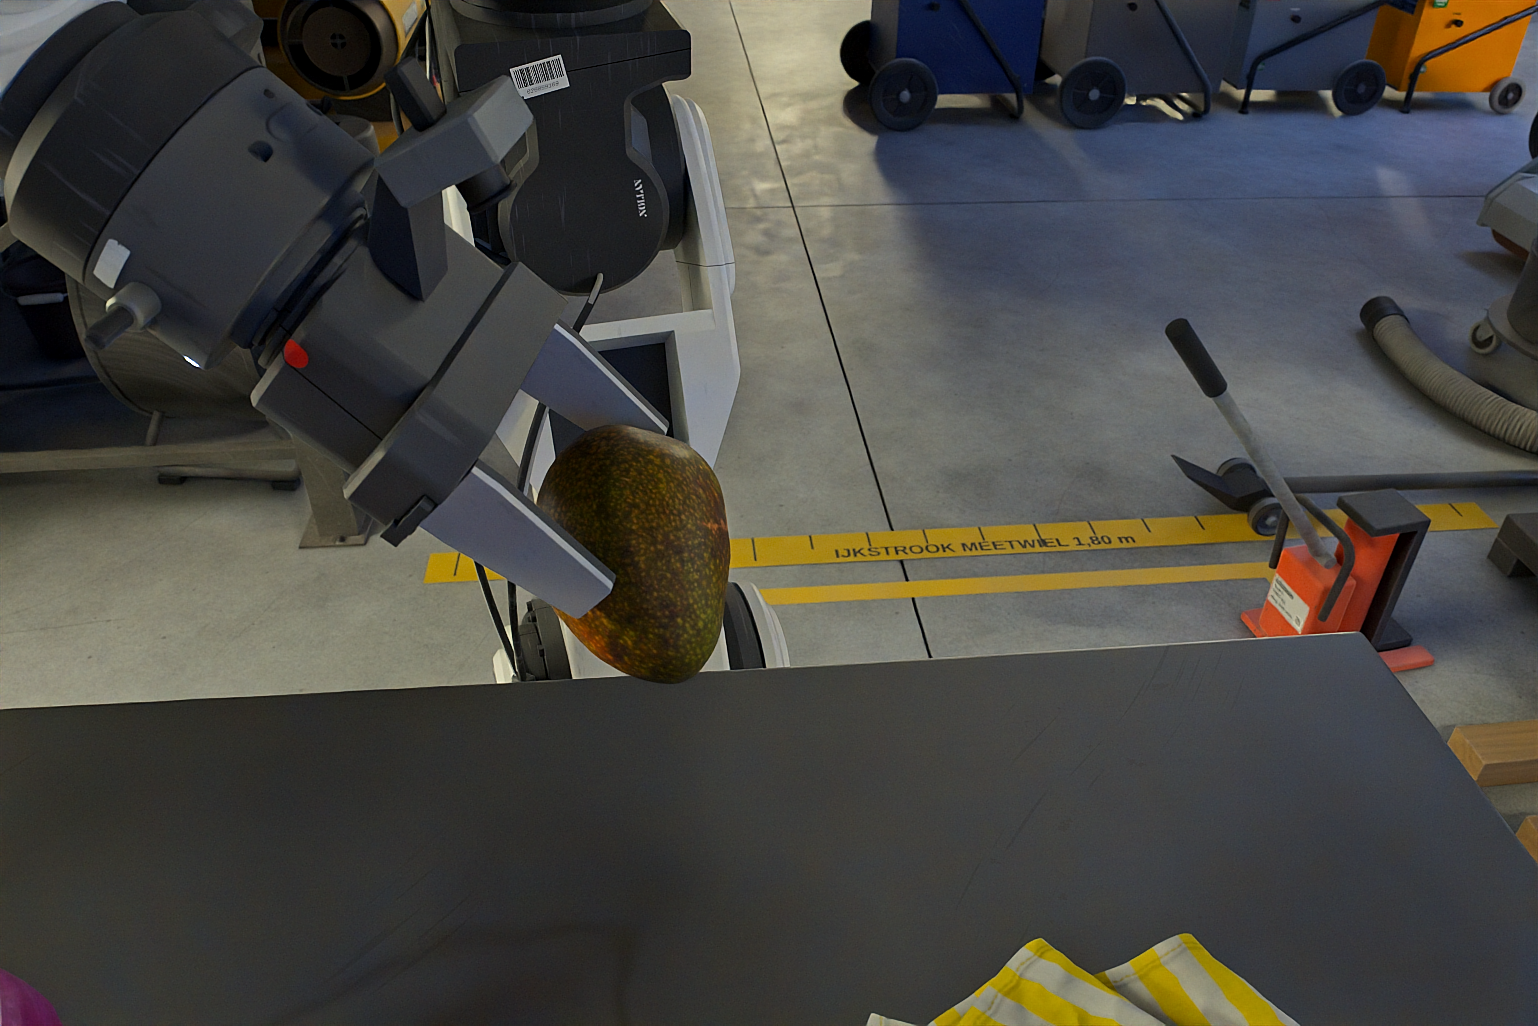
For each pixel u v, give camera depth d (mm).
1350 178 3564
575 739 498
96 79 300
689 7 5534
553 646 736
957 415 2308
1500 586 1867
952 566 1899
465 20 616
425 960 408
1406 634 1733
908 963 409
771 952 413
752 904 429
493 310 376
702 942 416
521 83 608
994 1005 389
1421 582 1875
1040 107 4156
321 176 329
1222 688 528
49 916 419
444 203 664
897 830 459
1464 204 3391
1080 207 3302
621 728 504
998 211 3265
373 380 334
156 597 1810
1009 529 1985
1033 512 2030
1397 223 3244
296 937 414
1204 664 541
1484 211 3003
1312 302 2783
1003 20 3785
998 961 410
